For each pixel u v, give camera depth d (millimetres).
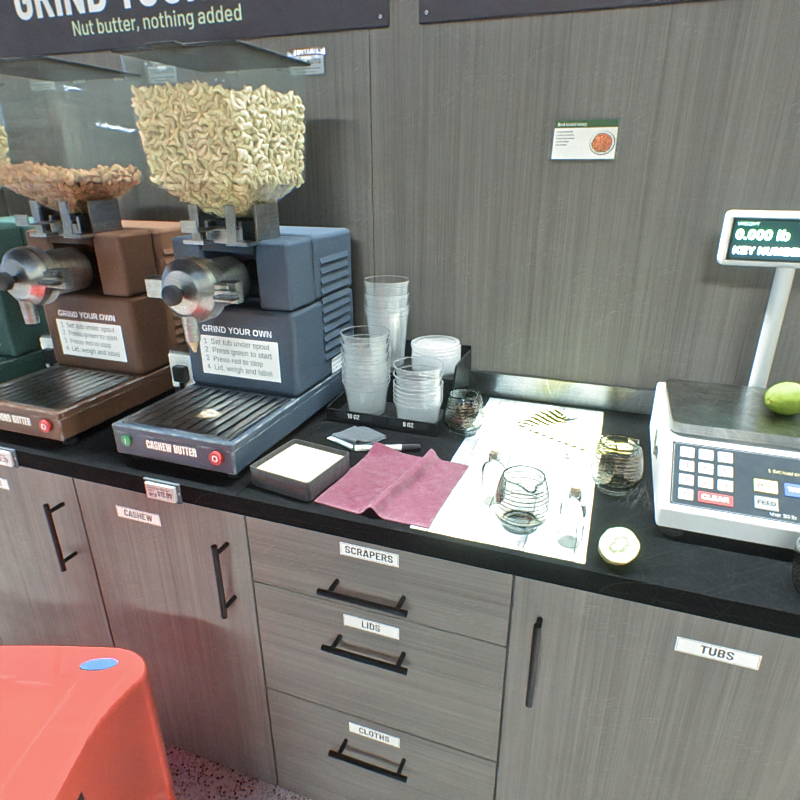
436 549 932
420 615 1020
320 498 1032
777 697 841
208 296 1070
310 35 1349
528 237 1344
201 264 1067
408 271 1472
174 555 1191
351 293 1439
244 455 1091
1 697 871
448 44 1258
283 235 1254
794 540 862
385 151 1385
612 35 1152
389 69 1316
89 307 1370
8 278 1177
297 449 1144
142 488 1121
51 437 1214
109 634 1377
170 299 1046
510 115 1266
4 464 1224
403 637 1053
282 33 1357
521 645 967
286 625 1150
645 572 846
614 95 1187
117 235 1273
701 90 1135
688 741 922
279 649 1184
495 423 1334
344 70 1351
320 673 1167
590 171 1252
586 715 973
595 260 1312
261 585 1134
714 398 1076
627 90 1177
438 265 1440
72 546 1301
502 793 1111
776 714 852
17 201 1830
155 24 1454
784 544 869
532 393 1463
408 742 1151
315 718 1224
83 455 1192
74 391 1328
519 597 934
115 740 845
